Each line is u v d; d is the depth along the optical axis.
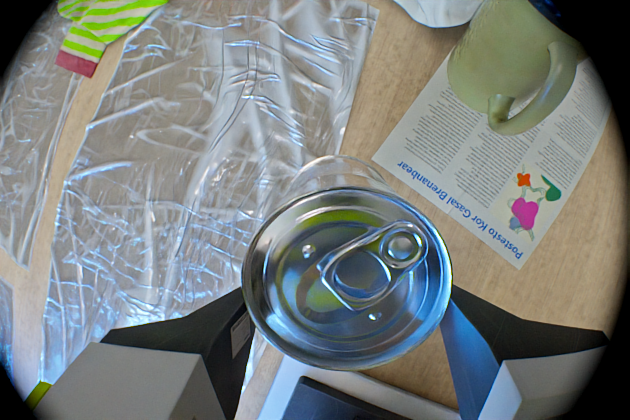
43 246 0.312
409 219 0.095
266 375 0.273
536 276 0.239
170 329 0.087
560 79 0.137
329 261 0.101
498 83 0.196
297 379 0.259
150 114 0.291
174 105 0.287
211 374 0.078
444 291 0.101
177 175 0.286
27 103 0.319
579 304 0.232
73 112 0.307
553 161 0.237
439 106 0.252
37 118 0.316
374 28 0.260
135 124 0.294
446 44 0.251
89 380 0.066
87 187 0.302
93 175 0.301
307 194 0.092
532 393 0.053
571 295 0.234
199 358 0.073
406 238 0.095
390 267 0.099
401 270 0.099
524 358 0.064
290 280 0.107
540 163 0.239
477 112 0.247
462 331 0.088
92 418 0.056
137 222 0.292
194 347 0.079
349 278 0.107
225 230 0.279
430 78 0.253
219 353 0.084
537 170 0.239
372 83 0.261
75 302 0.304
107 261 0.298
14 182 0.320
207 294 0.281
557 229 0.237
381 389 0.249
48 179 0.311
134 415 0.058
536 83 0.179
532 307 0.239
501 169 0.244
